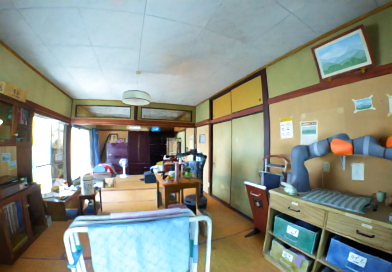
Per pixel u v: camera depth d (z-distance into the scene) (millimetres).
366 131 881
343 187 1052
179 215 606
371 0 575
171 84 2857
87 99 3453
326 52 1085
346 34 858
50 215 1714
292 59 1547
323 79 1198
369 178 844
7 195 935
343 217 710
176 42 1566
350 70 937
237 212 2583
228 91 2979
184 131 5569
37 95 1860
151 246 492
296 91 1529
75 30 1159
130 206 2786
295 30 1175
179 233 546
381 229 486
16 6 666
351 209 692
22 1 650
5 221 861
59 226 1699
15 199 1047
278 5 928
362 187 892
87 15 1010
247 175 2410
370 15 677
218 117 3383
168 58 1916
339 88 1080
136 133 5965
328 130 1216
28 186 1338
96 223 485
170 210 639
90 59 1745
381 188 746
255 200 1656
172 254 542
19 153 1431
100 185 3765
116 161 5807
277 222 1243
